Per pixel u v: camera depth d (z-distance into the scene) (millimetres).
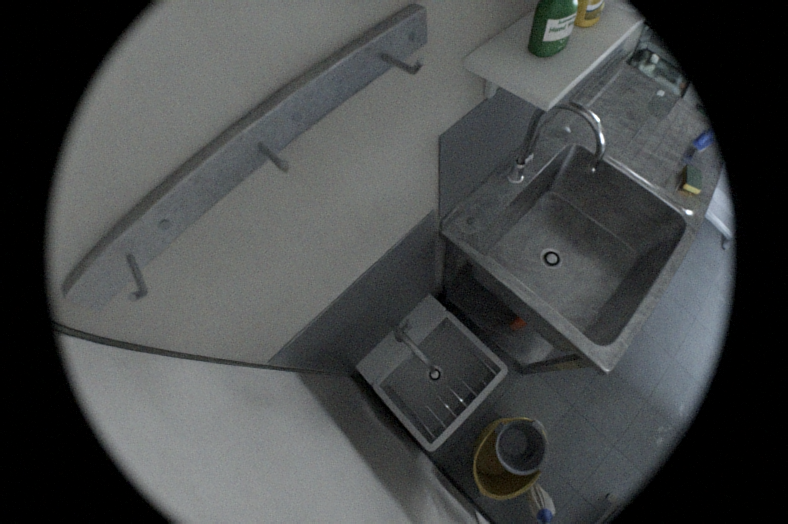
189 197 293
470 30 448
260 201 393
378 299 981
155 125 245
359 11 308
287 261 520
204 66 242
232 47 248
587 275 1106
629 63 1234
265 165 362
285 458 497
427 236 914
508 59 467
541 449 1189
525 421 1223
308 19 278
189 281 391
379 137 476
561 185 1209
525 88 435
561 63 449
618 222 1097
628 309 828
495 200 972
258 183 372
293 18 267
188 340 464
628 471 1270
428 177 682
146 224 276
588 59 446
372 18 324
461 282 1595
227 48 246
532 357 1399
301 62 305
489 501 1338
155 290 358
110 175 241
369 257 741
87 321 305
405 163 578
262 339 635
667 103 1045
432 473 1232
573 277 1112
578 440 1382
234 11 228
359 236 638
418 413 1527
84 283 258
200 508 275
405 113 480
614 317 881
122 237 265
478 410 1516
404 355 1376
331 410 881
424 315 1435
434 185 732
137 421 298
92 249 264
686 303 1537
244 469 391
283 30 269
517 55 468
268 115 298
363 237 653
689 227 836
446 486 1233
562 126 1054
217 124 287
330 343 935
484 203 974
